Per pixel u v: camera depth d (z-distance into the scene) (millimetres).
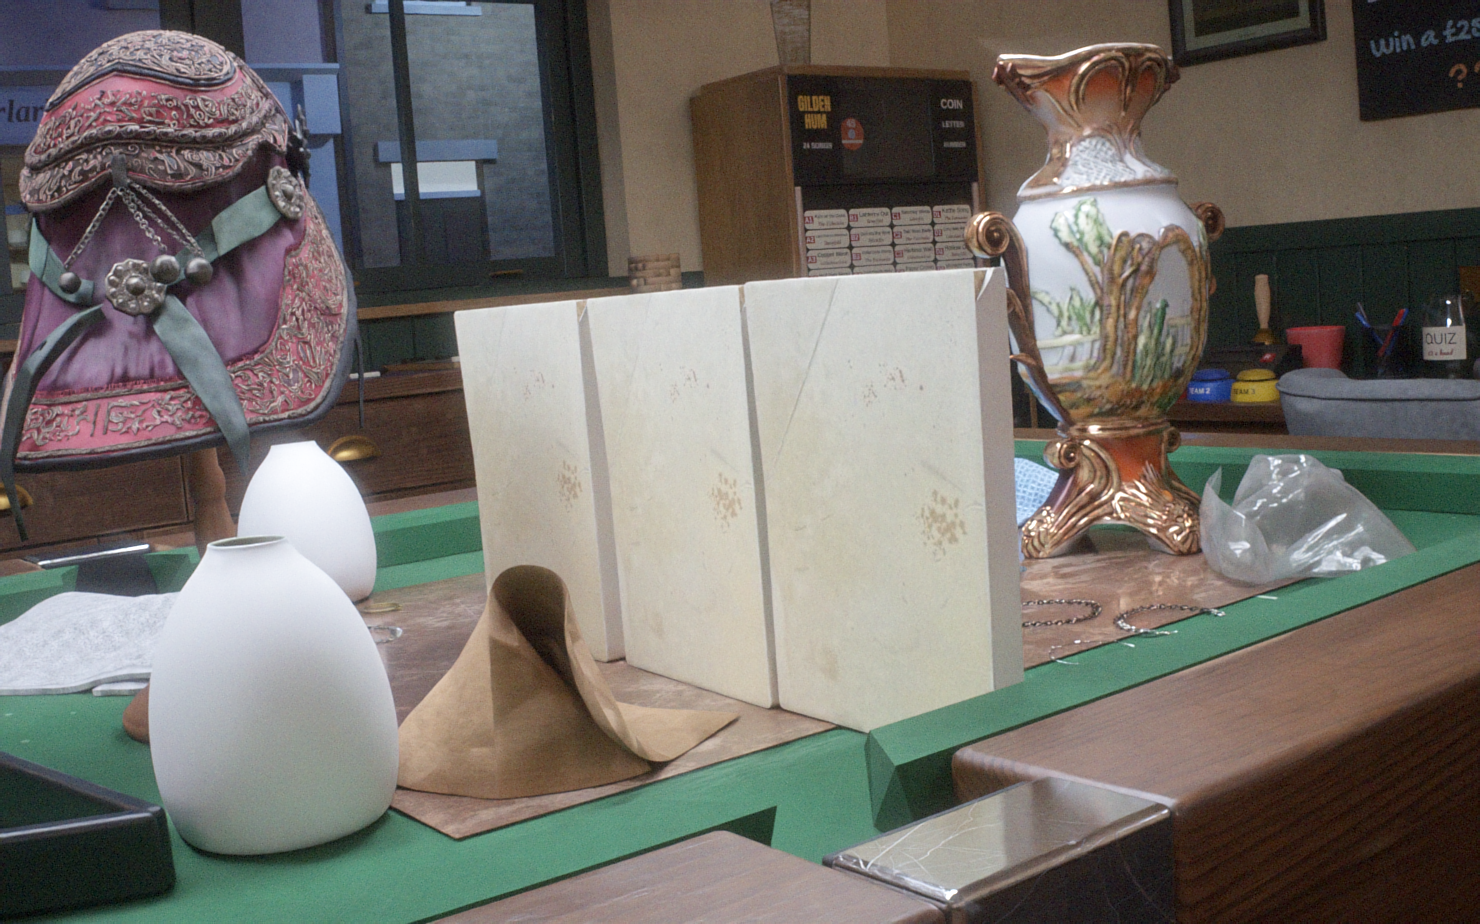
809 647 754
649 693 836
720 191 3343
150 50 781
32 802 646
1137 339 1083
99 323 746
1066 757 540
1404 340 2673
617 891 451
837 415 716
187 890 588
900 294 672
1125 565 1076
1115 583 1018
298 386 770
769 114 3181
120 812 580
